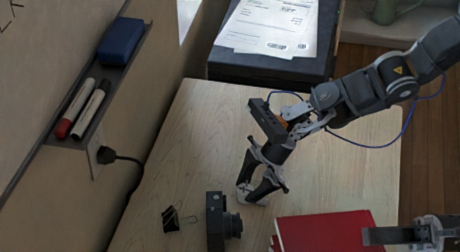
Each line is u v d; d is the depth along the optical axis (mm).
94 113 1033
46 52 972
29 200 1002
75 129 992
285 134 1255
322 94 1294
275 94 1681
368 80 1274
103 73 1119
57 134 994
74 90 1077
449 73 2915
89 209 1254
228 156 1518
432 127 2659
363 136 1561
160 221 1379
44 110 992
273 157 1344
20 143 934
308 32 1811
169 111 1637
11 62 877
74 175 1157
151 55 1499
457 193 2400
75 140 998
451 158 2530
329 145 1540
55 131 992
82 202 1214
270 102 1658
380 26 3057
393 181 1454
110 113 1289
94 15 1128
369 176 1466
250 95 1679
